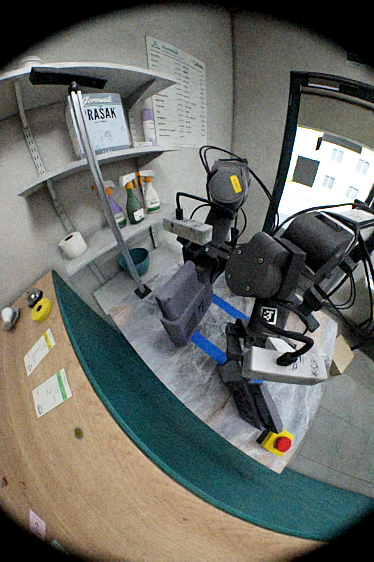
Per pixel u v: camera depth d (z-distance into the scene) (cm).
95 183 23.0
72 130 18.9
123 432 16.0
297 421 23.8
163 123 44.9
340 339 87.6
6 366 19.4
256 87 35.4
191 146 66.6
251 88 37.9
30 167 21.1
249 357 11.1
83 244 45.3
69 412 16.7
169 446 19.0
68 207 42.3
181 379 36.6
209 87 37.5
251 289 12.3
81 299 68.1
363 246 9.0
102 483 8.4
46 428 13.0
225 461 23.9
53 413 15.6
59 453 10.3
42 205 33.0
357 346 77.4
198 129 59.8
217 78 32.8
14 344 24.5
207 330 46.4
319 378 8.2
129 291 72.9
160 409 36.7
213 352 41.4
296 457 43.3
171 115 43.5
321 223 11.2
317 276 11.9
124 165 49.4
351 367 75.2
